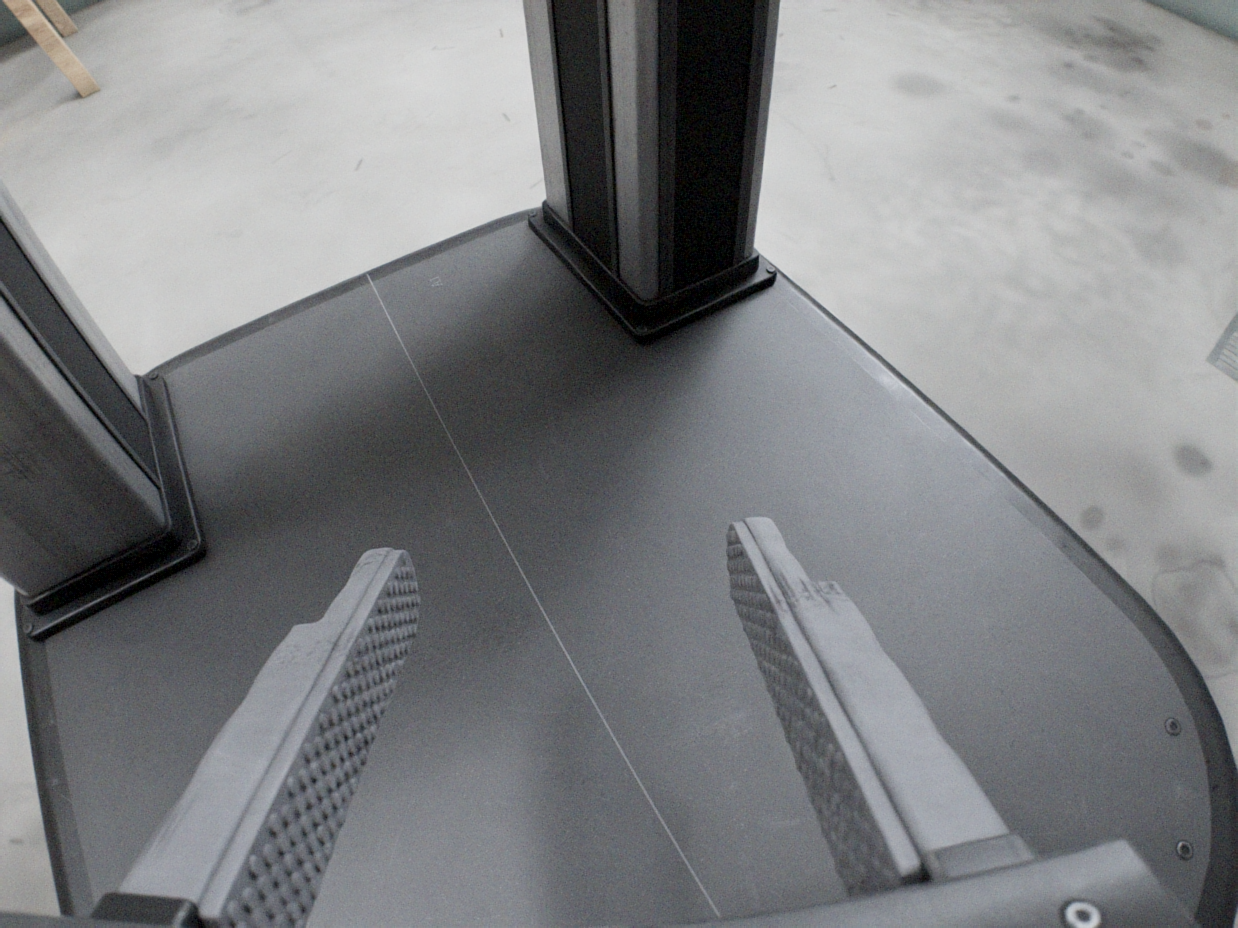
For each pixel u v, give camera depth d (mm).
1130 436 693
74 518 287
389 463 366
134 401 356
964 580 315
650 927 66
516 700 290
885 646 298
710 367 400
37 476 264
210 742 278
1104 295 828
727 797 263
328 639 142
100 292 898
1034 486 662
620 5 291
